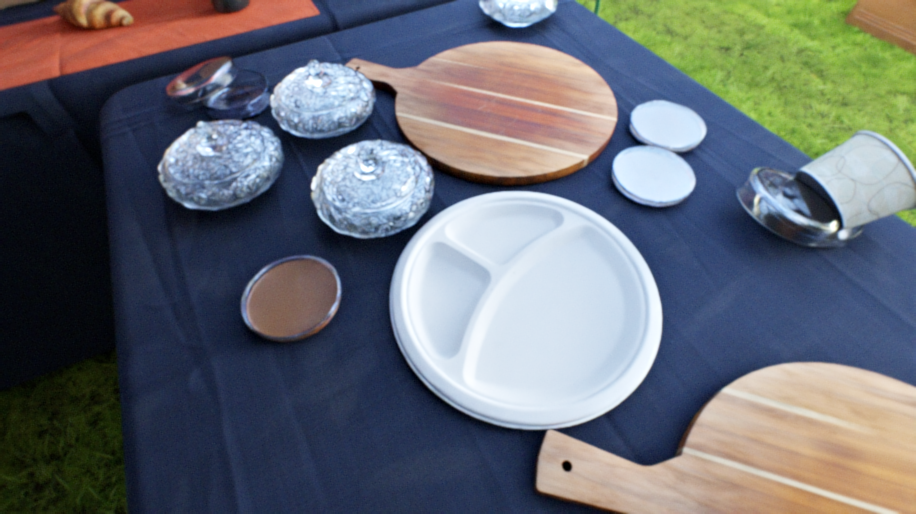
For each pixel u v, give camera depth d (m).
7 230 0.763
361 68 0.638
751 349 0.393
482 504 0.324
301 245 0.468
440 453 0.345
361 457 0.343
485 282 0.432
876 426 0.337
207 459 0.343
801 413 0.343
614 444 0.347
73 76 0.664
